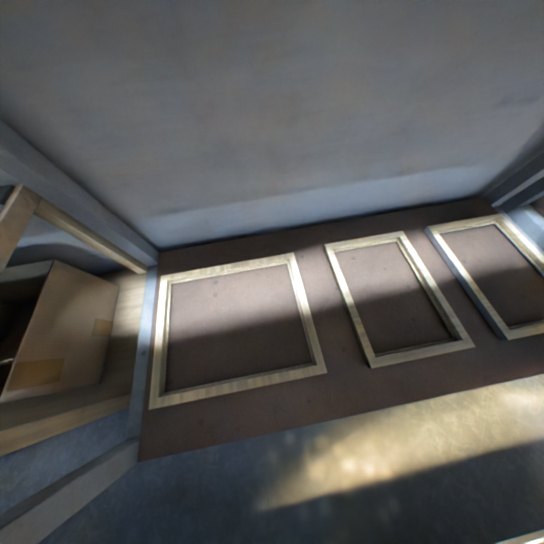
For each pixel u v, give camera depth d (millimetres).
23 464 485
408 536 405
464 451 462
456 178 532
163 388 395
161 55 228
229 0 202
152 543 416
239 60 244
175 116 286
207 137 320
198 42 225
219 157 355
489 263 501
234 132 321
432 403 507
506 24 259
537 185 563
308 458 467
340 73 275
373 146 393
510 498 424
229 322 459
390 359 392
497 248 521
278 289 493
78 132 282
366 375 398
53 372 390
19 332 506
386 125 357
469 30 258
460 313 447
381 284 487
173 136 309
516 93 347
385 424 491
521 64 306
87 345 472
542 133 442
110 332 544
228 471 463
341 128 347
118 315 571
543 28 270
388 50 262
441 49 271
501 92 340
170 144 320
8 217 299
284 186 446
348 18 229
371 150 400
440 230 541
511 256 508
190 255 551
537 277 479
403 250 521
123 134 295
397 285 484
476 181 561
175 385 404
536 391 509
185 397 377
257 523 422
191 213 471
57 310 419
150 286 525
